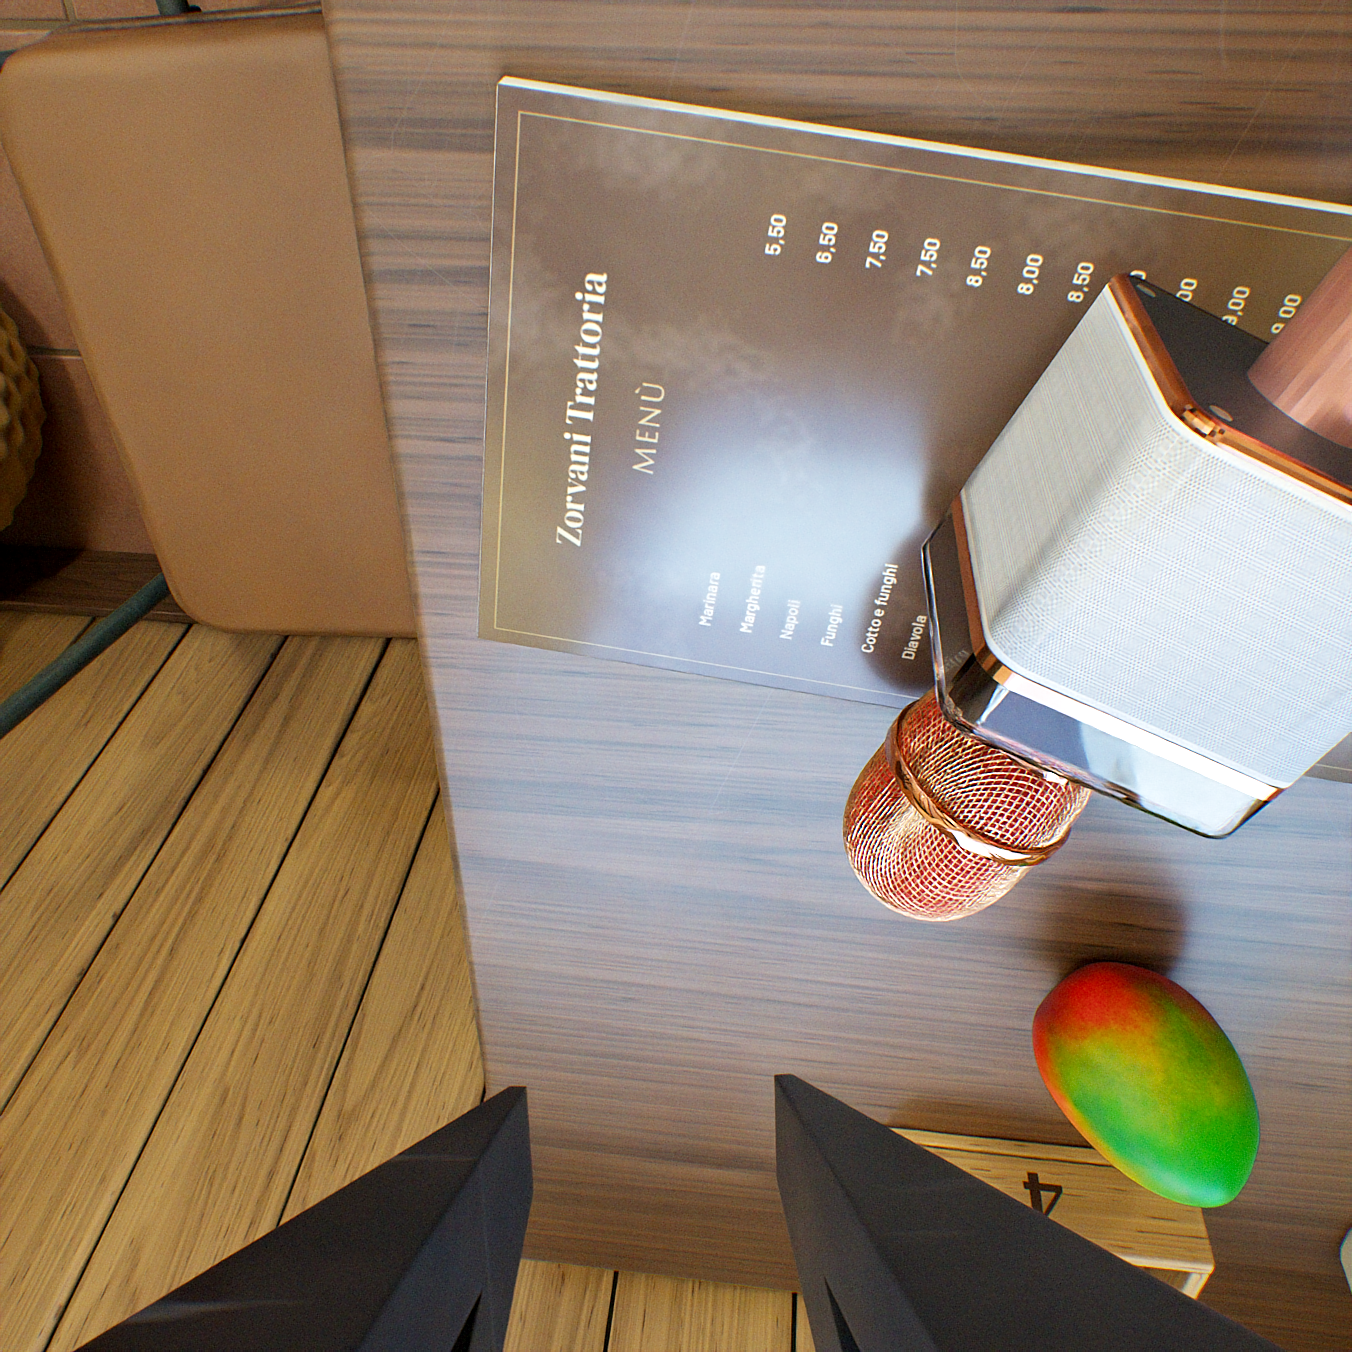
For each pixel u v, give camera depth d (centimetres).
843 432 34.4
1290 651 26.6
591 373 34.3
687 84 30.1
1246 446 23.9
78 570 133.3
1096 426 27.3
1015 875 34.7
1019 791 32.5
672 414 34.7
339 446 71.3
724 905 48.4
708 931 49.5
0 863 100.5
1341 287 25.6
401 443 37.3
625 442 35.5
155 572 132.9
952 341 32.4
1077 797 33.0
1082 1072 43.0
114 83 60.2
